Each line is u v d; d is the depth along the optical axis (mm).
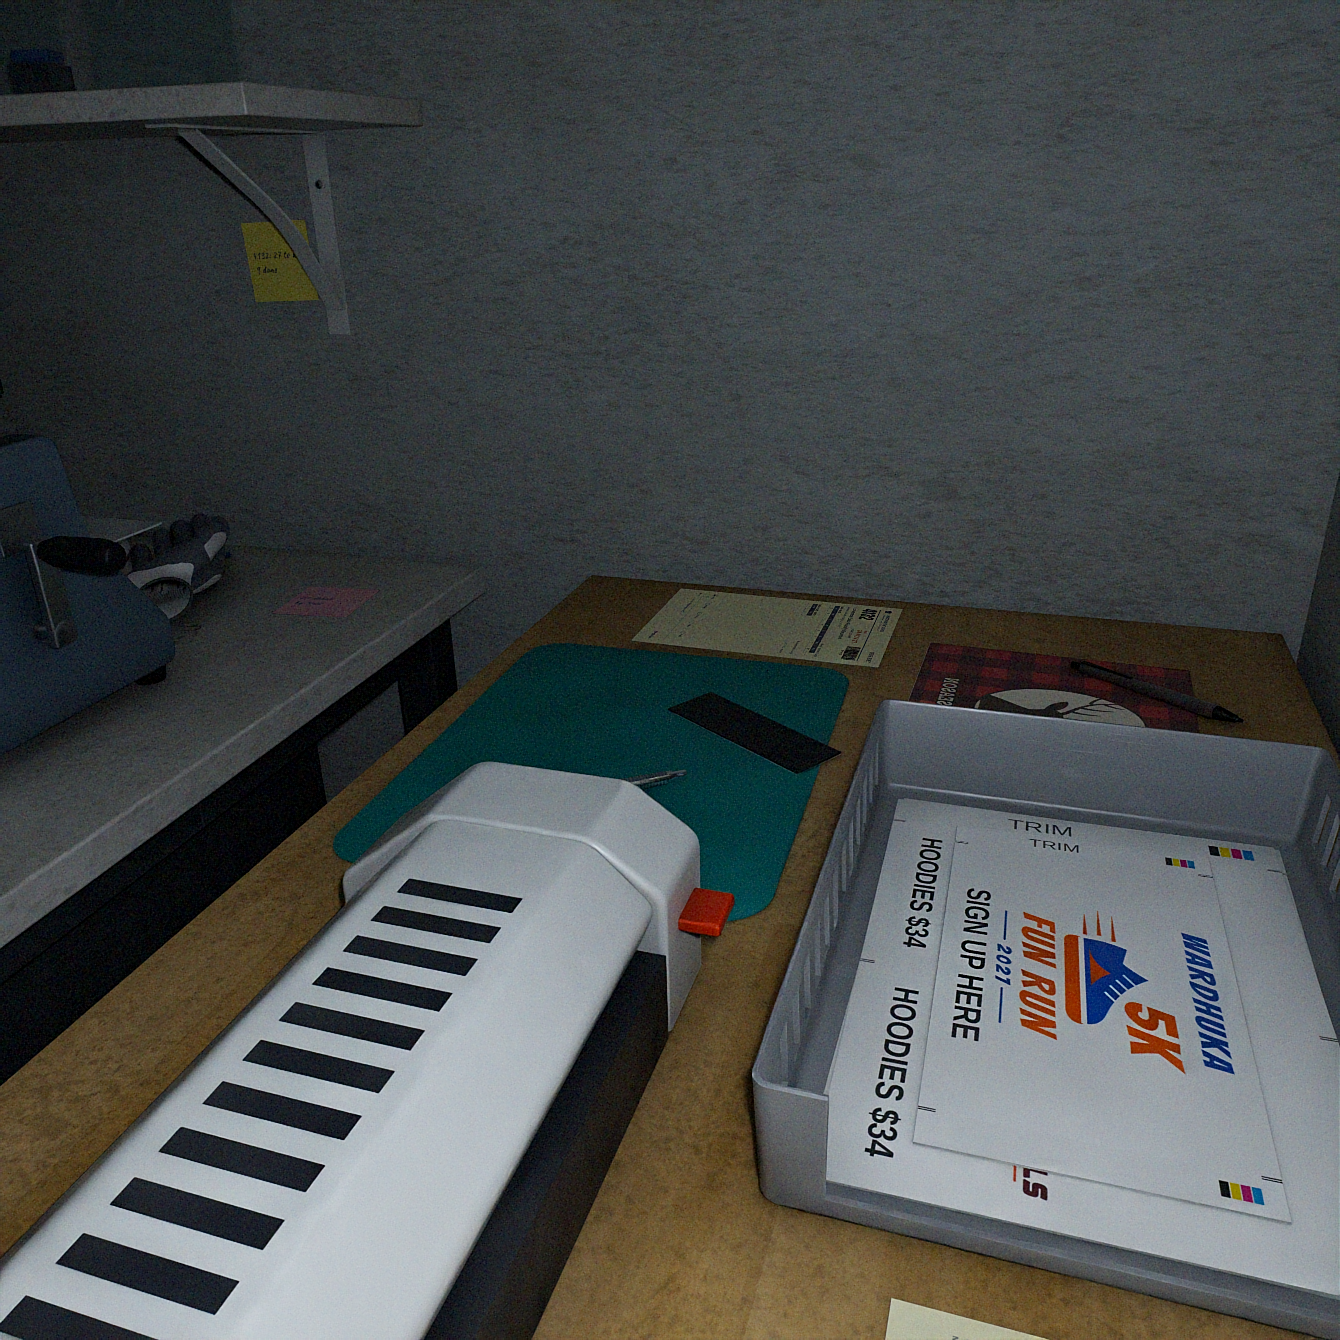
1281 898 606
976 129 901
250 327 1177
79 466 1322
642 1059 485
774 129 947
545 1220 390
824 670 908
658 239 1013
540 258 1053
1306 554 951
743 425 1057
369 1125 348
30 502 777
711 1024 535
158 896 876
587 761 776
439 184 1055
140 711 870
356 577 1153
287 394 1196
